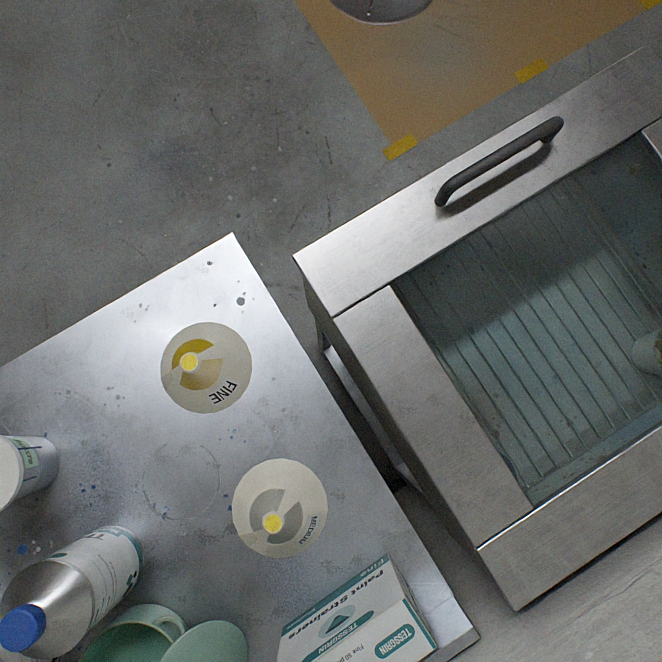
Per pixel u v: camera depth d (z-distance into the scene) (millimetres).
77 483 671
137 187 1675
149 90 1724
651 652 420
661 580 491
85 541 587
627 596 498
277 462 670
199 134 1703
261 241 1652
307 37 1757
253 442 680
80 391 688
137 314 704
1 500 562
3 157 1686
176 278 711
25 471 625
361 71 1739
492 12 1775
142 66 1737
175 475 673
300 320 1616
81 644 643
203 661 587
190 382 626
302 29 1761
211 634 600
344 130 1709
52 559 521
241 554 660
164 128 1705
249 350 698
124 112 1712
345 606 583
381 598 543
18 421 682
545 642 504
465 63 1746
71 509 666
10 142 1694
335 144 1701
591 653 457
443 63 1746
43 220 1657
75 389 688
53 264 1636
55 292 1623
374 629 508
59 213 1660
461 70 1743
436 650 563
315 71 1739
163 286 710
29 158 1687
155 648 639
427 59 1748
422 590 655
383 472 1551
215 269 714
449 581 741
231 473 674
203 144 1698
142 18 1762
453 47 1755
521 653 510
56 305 1617
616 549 579
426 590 655
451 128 1713
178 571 656
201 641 591
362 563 659
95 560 551
